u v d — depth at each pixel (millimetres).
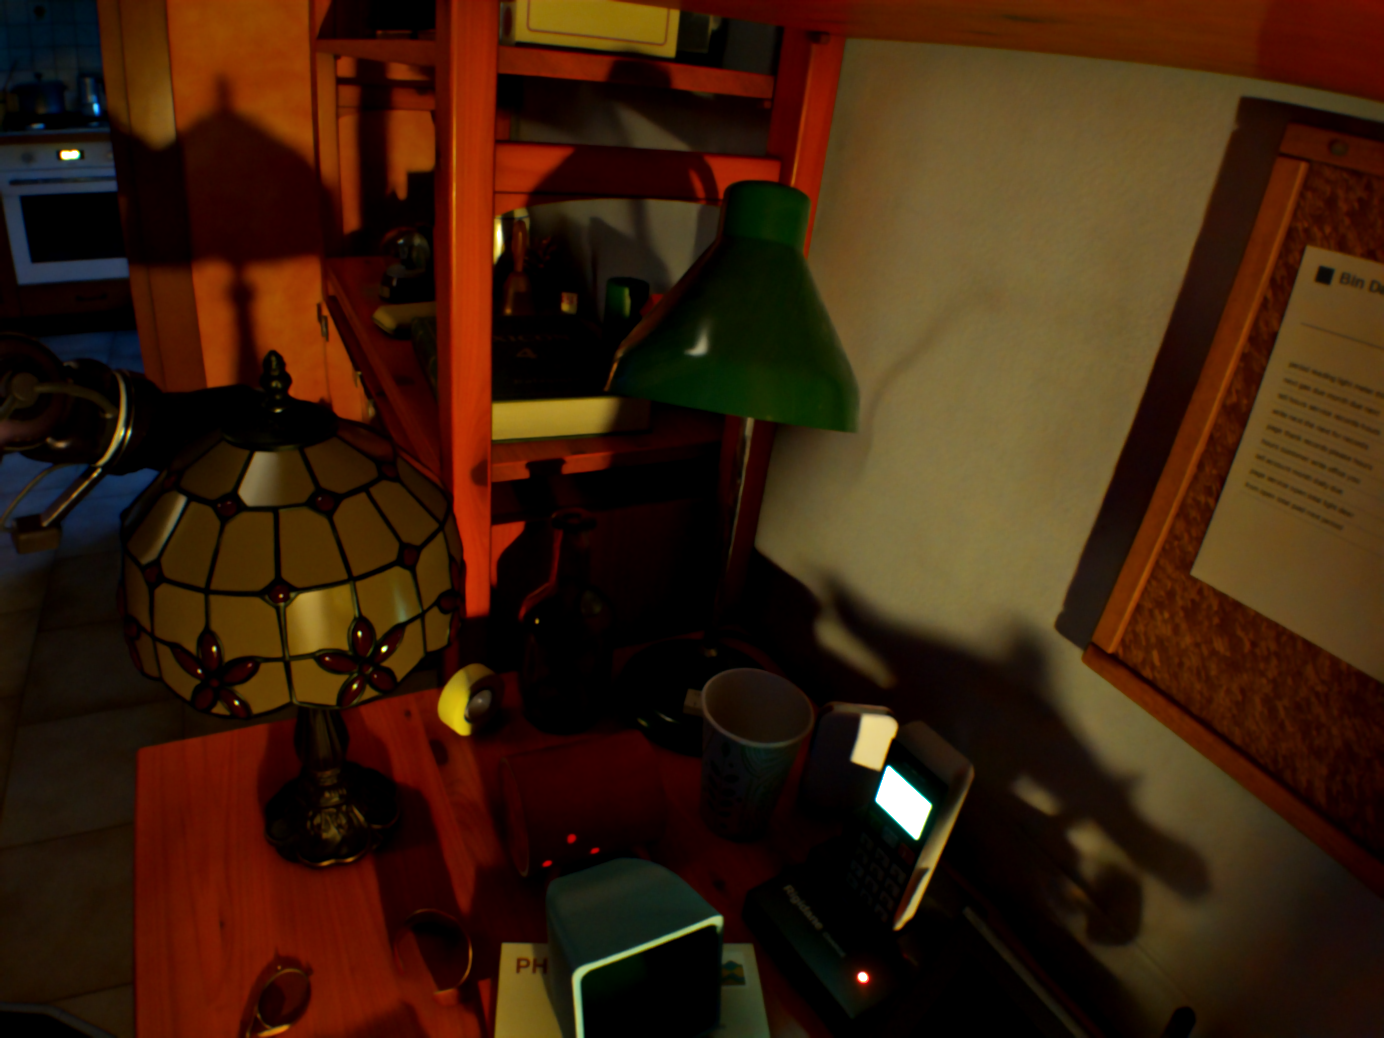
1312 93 344
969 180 541
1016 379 532
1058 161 478
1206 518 421
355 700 430
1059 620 526
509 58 549
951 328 575
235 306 1332
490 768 645
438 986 485
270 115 1220
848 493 701
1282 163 353
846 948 505
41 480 2396
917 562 638
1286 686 390
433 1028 462
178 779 597
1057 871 548
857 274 654
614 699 729
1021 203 507
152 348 1303
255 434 415
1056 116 473
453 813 603
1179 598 440
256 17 1146
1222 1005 441
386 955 499
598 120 1043
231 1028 444
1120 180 444
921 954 492
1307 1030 392
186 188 1216
